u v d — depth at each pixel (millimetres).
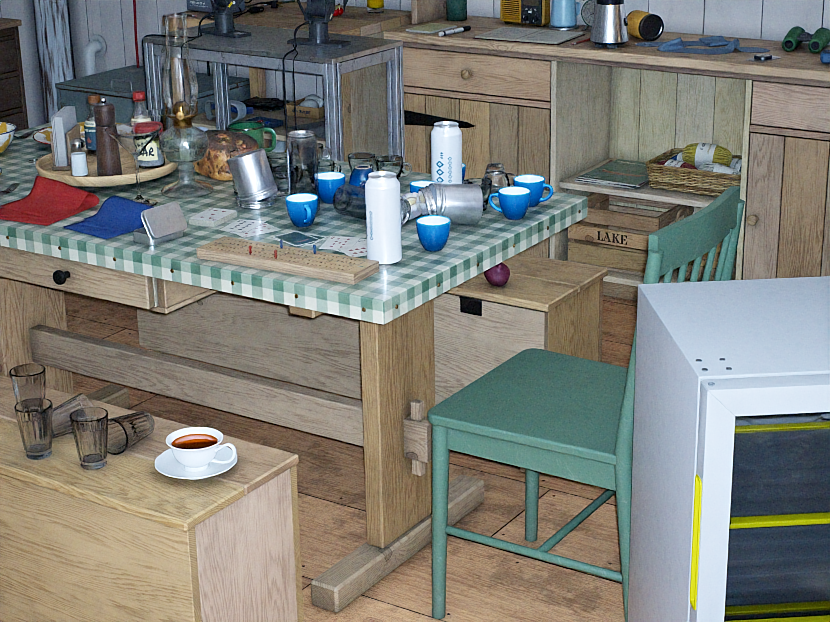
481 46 5013
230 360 4281
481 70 5062
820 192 4562
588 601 3272
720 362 2206
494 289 3779
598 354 3975
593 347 3942
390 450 3330
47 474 2848
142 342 4449
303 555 3482
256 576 2876
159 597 2773
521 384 3197
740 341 2282
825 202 4565
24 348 3928
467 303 3790
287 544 2943
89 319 4970
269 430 4128
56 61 6501
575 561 3005
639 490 2593
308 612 3250
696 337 2301
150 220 3131
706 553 2196
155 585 2769
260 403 3570
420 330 3351
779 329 2326
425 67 5176
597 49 4821
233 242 3084
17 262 3326
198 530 2706
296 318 4105
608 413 3050
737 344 2271
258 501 2841
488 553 3475
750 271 4757
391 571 3407
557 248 5130
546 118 4984
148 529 2735
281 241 3034
